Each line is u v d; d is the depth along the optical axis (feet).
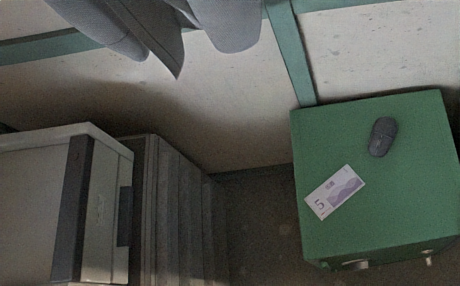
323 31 2.766
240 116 3.668
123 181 2.817
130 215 2.692
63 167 2.462
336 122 3.491
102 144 2.636
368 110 3.543
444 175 3.281
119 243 2.565
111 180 2.675
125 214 2.660
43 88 2.706
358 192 3.217
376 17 2.726
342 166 3.315
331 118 3.508
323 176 3.275
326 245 3.026
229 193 5.010
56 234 2.165
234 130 3.908
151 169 3.042
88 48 2.359
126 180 2.863
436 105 3.567
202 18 1.900
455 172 3.292
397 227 3.092
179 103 3.272
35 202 2.346
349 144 3.401
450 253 4.694
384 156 3.355
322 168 3.306
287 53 2.823
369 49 3.057
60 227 2.184
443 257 4.674
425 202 3.181
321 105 3.569
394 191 3.222
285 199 4.988
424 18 2.821
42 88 2.703
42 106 2.913
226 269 4.283
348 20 2.706
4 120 2.990
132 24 1.606
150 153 3.103
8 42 2.178
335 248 3.016
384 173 3.289
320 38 2.832
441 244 3.629
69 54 2.437
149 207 2.902
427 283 4.537
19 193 2.370
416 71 3.472
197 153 4.268
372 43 2.993
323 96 3.595
